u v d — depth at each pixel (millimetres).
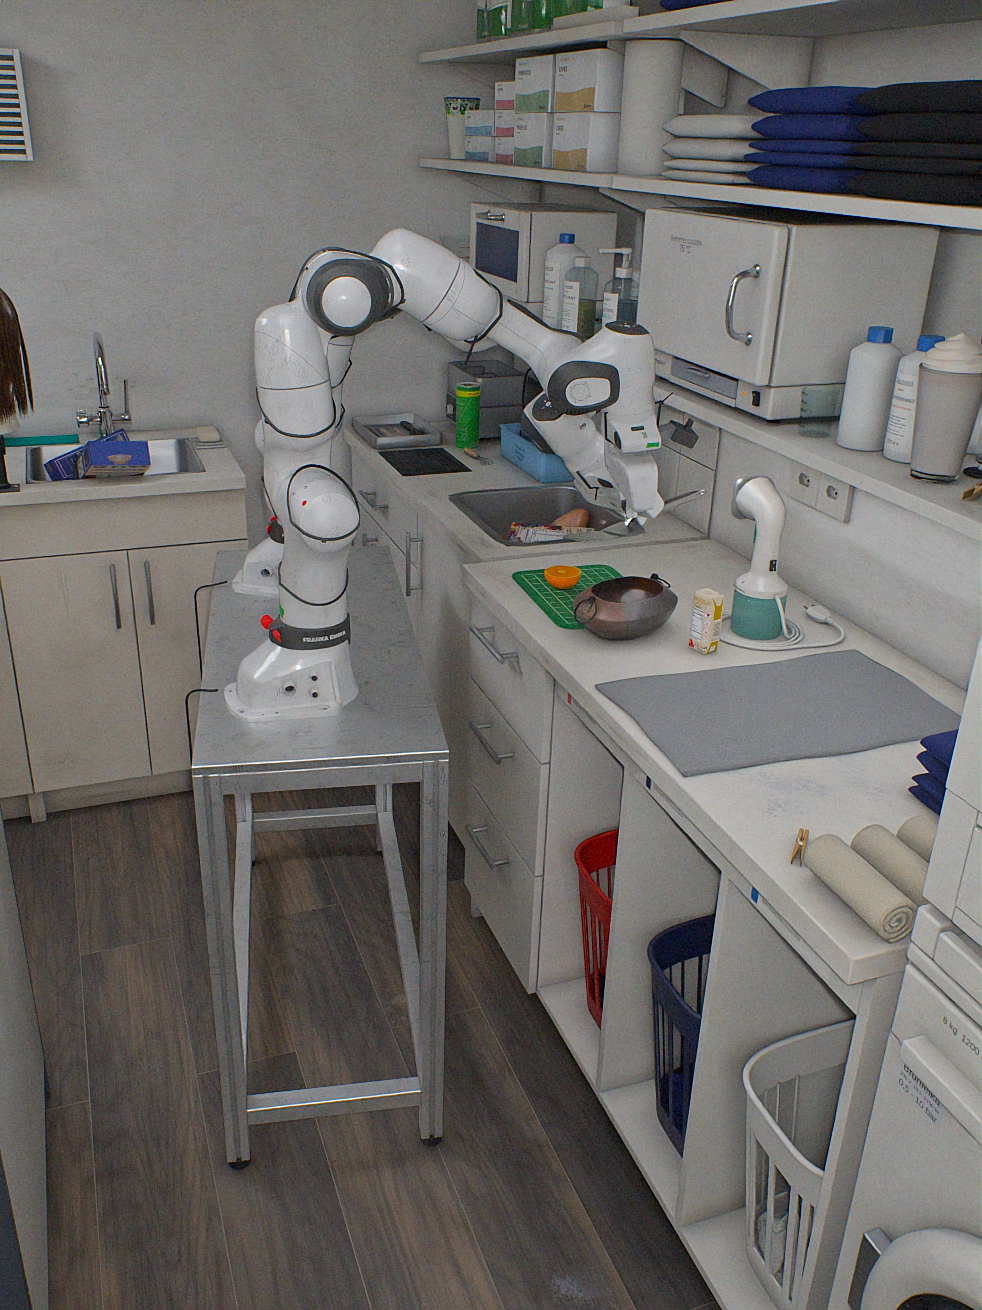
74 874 2830
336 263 1565
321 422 1692
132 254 3028
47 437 3103
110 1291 1825
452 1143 2107
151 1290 1828
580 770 2146
